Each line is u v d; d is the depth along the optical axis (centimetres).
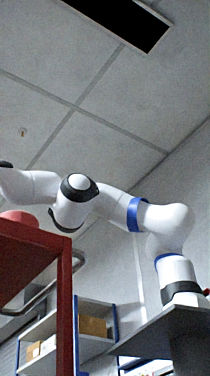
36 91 313.0
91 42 284.5
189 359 99.3
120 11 263.7
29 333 401.9
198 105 334.8
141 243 368.7
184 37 286.1
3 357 543.0
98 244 433.4
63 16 268.4
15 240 82.3
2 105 321.6
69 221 125.1
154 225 122.7
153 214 123.7
